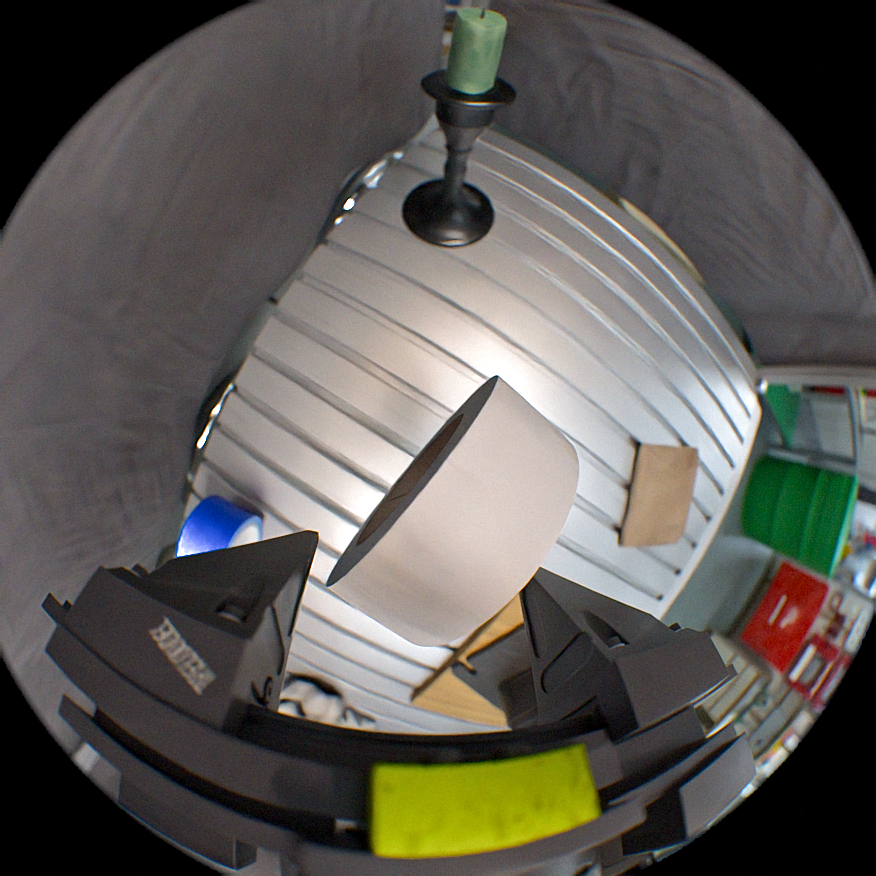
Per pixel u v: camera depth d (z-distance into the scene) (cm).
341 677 34.1
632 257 28.1
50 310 6.0
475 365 29.3
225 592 5.6
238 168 11.9
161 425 23.2
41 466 8.4
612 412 30.1
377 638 32.4
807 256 8.2
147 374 18.6
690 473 30.8
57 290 5.9
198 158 8.6
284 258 24.6
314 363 28.9
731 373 29.9
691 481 31.0
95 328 10.7
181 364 22.5
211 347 25.4
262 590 6.4
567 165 103.7
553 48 8.8
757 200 10.1
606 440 30.4
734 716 68.9
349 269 28.0
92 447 14.1
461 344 29.1
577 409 30.0
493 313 28.8
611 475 32.1
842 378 10.6
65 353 8.8
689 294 28.6
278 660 6.4
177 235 12.5
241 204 14.9
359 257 28.9
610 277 28.4
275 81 7.6
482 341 29.1
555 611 8.2
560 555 31.7
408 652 32.8
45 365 7.3
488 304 28.7
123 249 9.3
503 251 28.2
